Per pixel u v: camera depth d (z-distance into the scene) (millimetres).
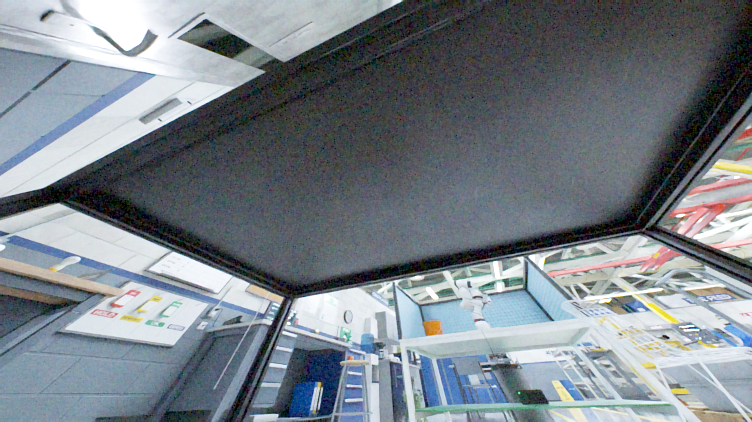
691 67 319
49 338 1132
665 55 307
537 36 286
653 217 540
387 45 260
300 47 889
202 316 1808
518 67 312
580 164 449
